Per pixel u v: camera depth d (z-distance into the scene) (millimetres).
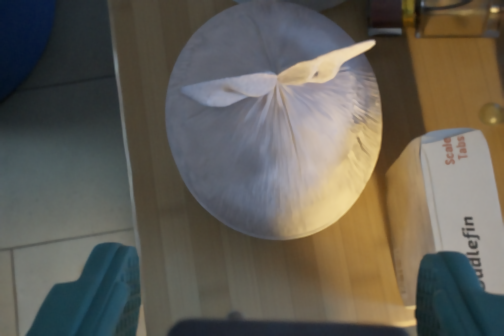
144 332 1189
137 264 180
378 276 415
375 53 448
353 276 415
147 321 412
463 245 314
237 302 413
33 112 1288
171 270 418
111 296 151
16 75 1251
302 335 81
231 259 419
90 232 1232
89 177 1256
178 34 454
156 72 449
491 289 309
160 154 436
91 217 1239
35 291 1210
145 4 460
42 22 1254
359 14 455
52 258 1223
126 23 457
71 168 1261
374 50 449
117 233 1231
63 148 1270
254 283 415
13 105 1292
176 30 455
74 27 1327
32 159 1267
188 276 417
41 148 1271
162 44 453
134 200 429
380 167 430
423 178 322
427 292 170
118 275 160
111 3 461
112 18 459
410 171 346
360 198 426
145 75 448
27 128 1281
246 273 417
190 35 454
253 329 82
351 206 425
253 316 411
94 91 1295
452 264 165
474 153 324
